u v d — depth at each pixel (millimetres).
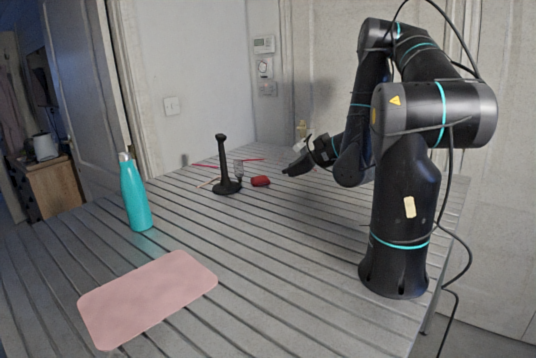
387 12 1236
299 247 779
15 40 2666
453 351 1341
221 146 1091
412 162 490
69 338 531
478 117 442
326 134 1027
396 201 528
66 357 490
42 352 496
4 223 2925
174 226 924
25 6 2223
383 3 1232
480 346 1337
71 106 1654
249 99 1870
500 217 1221
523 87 1012
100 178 1729
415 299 580
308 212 953
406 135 477
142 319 577
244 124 1879
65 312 612
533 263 1177
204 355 510
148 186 1253
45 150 1960
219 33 1574
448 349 1356
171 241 845
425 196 509
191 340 530
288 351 505
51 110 2425
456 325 1483
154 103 1359
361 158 796
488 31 1023
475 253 1342
